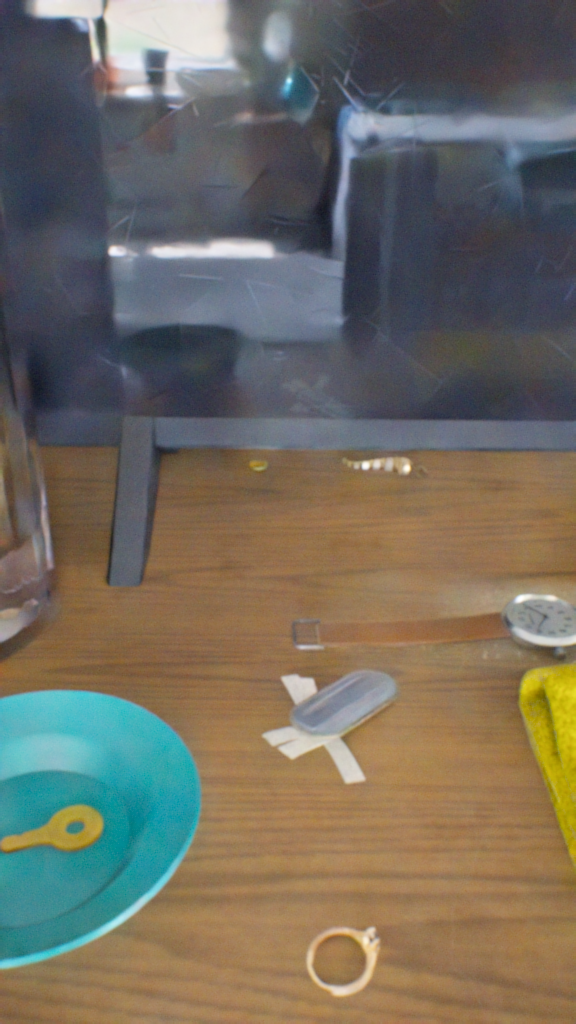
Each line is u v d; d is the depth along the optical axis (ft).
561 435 1.606
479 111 1.353
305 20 1.299
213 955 0.910
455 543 1.620
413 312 1.501
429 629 1.374
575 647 1.326
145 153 1.389
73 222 1.441
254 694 1.257
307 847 1.027
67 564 1.553
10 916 0.927
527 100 1.345
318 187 1.408
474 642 1.364
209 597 1.466
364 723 1.206
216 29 1.307
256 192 1.413
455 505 1.746
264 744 1.171
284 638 1.370
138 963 0.903
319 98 1.348
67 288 1.492
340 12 1.294
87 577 1.518
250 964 0.902
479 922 0.945
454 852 1.022
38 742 1.109
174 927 0.938
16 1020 0.853
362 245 1.450
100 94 1.351
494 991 0.879
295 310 1.503
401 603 1.453
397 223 1.432
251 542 1.620
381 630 1.374
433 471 1.877
